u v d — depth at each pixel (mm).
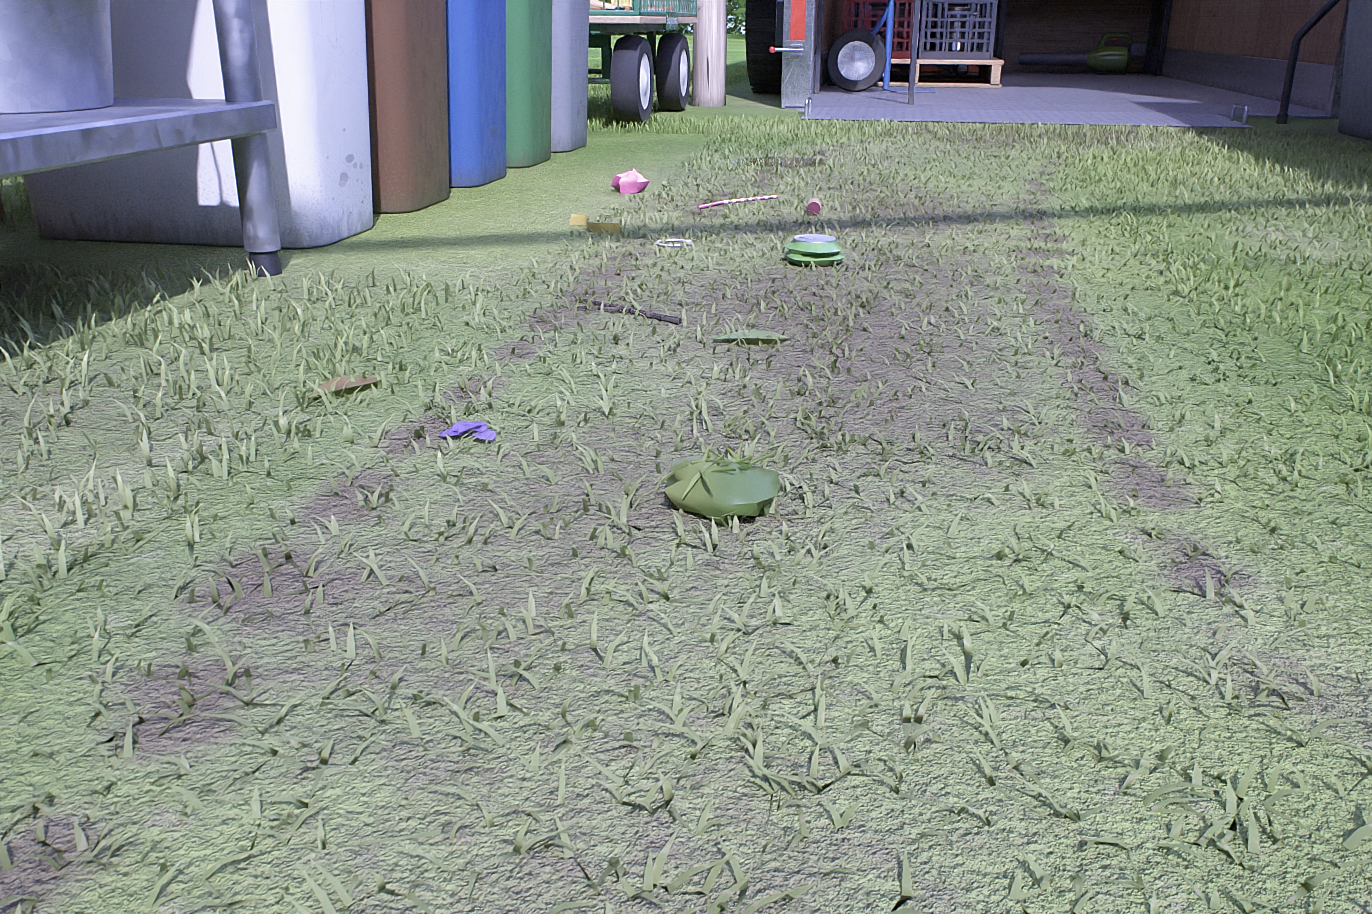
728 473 709
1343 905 405
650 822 444
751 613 601
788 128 3161
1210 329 1165
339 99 1546
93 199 1556
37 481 766
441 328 1138
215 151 1500
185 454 795
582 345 1093
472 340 1088
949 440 848
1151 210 1892
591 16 3112
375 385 970
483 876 416
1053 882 415
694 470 716
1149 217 1782
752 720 501
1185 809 453
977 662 557
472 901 404
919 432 868
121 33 1461
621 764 479
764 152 2629
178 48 1456
